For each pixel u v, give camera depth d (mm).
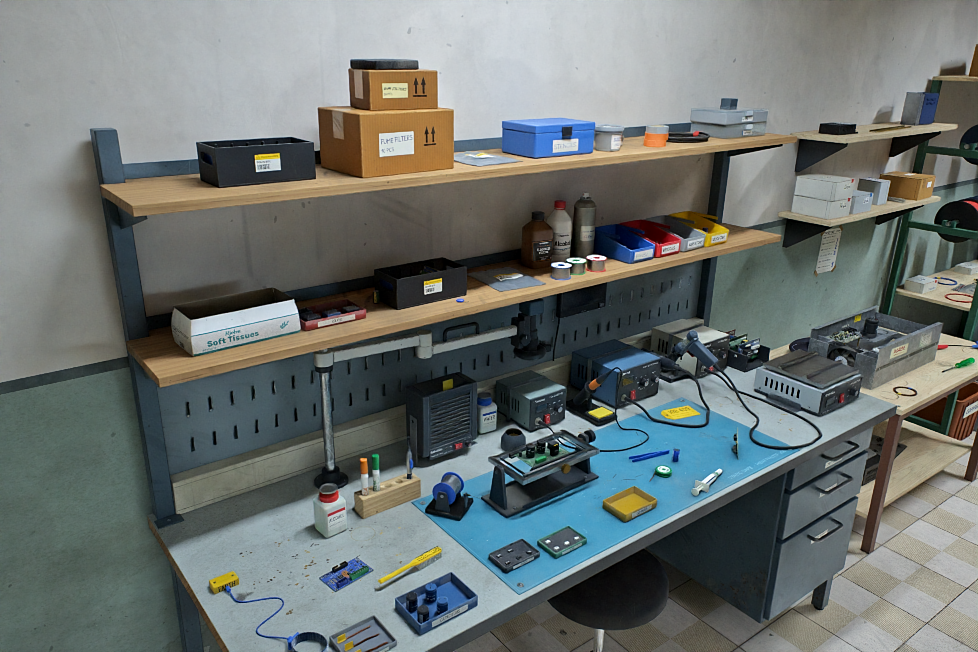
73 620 1757
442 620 1451
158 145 1572
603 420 2210
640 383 2339
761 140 2341
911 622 2638
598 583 1936
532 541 1693
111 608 1803
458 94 1970
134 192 1414
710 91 2565
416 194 1980
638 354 2396
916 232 3806
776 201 2991
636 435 2157
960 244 4166
